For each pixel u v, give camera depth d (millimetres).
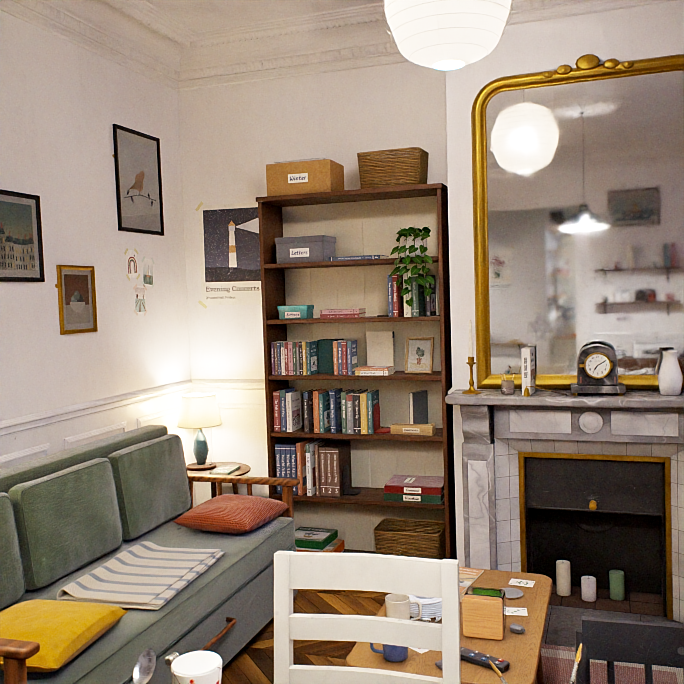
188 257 4693
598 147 3579
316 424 4201
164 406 4460
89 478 3280
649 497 3633
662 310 3538
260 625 3471
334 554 1730
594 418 3530
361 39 4215
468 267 3816
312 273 4411
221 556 3309
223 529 3534
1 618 2432
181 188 4668
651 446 3530
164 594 2829
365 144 4300
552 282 3681
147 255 4314
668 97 3475
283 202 4234
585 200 3611
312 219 4389
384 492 4083
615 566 3955
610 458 3634
